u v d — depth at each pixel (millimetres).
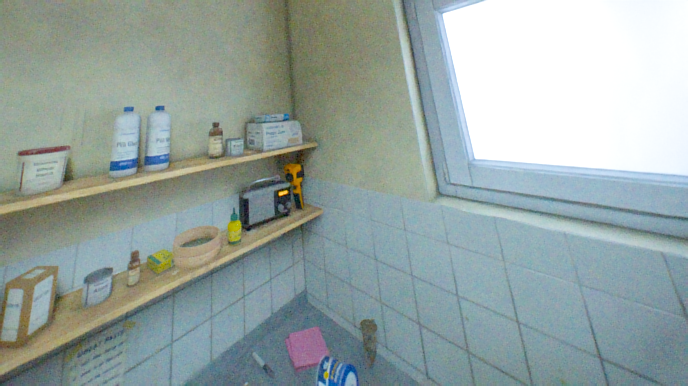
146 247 893
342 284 1142
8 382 642
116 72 947
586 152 727
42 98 797
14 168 726
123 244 853
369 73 1151
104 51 935
